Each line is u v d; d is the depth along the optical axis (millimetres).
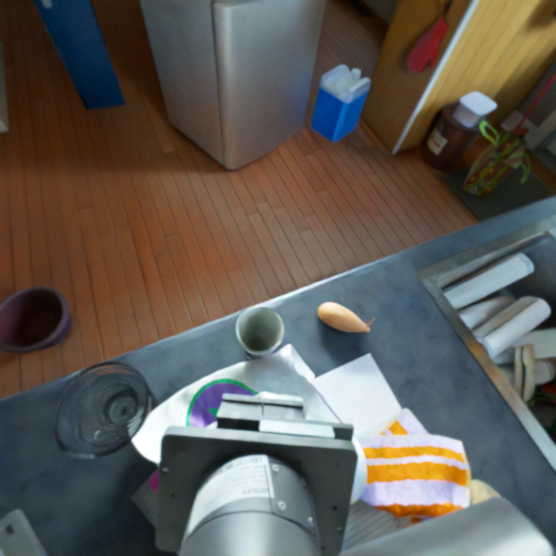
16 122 2001
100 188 1810
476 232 713
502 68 1935
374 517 436
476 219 1988
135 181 1861
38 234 1624
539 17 1699
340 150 2181
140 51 2525
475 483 450
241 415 168
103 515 409
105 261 1587
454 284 796
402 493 429
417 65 1746
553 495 472
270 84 1616
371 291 612
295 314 573
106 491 421
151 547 398
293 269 1675
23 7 2671
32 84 2196
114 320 1446
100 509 411
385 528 431
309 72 1833
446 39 1594
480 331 689
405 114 1988
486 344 656
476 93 1888
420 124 2076
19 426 447
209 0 1206
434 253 672
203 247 1685
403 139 2112
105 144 1984
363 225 1871
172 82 1748
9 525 393
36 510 404
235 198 1874
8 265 1525
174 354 517
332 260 1727
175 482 154
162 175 1906
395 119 2078
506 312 723
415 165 2182
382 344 561
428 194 2055
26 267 1529
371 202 1969
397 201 1996
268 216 1833
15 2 2697
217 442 150
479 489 441
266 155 2082
